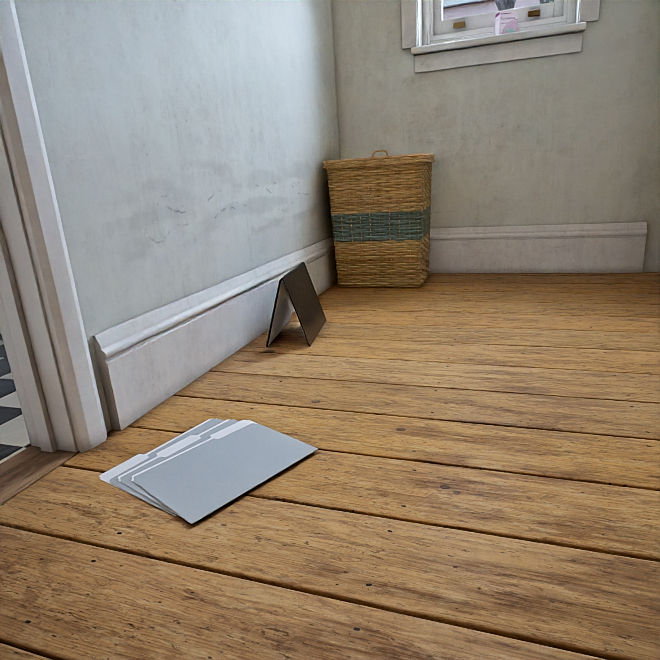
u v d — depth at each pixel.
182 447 1.033
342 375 1.349
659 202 2.179
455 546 0.716
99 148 1.073
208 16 1.432
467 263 2.489
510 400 1.142
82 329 1.023
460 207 2.447
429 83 2.333
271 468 0.926
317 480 0.893
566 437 0.975
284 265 1.929
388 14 2.304
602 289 2.029
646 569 0.654
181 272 1.354
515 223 2.389
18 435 1.137
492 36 2.165
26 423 1.065
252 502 0.845
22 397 1.045
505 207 2.382
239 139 1.616
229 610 0.636
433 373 1.321
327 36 2.328
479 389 1.210
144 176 1.206
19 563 0.742
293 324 1.843
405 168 2.110
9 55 0.854
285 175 1.950
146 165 1.211
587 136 2.194
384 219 2.204
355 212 2.232
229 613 0.632
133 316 1.187
